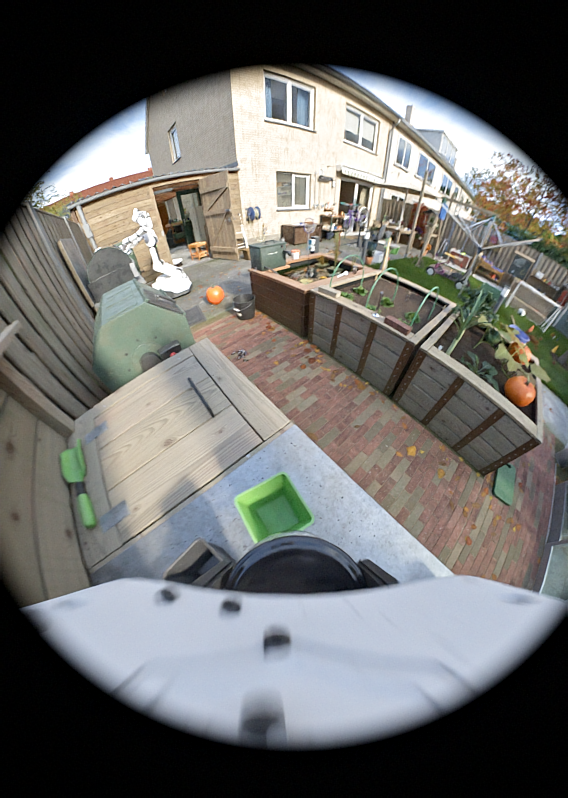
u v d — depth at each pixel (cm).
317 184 450.2
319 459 42.2
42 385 45.9
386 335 136.4
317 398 166.4
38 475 25.9
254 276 215.9
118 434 44.8
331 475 40.1
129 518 32.8
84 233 211.8
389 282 207.9
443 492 117.6
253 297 232.8
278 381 177.4
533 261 350.9
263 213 438.0
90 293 138.8
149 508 34.7
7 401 23.4
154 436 44.9
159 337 85.7
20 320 39.1
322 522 34.7
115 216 233.4
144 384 55.9
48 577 15.3
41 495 24.2
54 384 54.1
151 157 496.3
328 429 149.2
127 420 47.5
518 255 382.4
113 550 28.3
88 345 108.6
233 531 33.4
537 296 297.1
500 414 93.2
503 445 99.1
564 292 296.2
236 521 34.6
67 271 103.5
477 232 454.1
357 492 37.9
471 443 120.7
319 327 187.3
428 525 105.8
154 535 31.5
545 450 128.1
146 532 31.7
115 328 67.3
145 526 32.4
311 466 41.3
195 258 474.7
